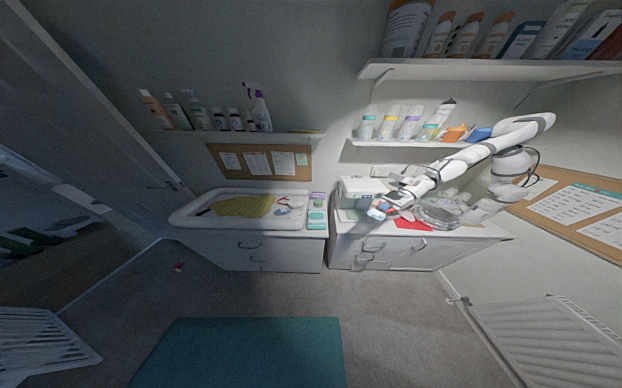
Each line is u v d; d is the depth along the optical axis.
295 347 0.811
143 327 0.883
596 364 0.484
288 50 0.531
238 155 0.853
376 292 1.087
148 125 0.747
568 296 0.579
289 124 0.726
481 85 0.592
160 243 1.478
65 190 2.499
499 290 0.796
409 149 0.810
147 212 1.151
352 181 0.707
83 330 0.867
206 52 0.540
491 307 0.776
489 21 0.470
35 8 0.473
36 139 0.704
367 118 0.569
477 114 0.671
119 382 0.699
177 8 0.466
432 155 0.834
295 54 0.538
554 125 0.631
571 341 0.532
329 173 0.950
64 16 0.484
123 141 0.682
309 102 0.652
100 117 0.603
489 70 0.463
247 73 0.582
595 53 0.439
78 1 0.461
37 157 0.786
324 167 0.916
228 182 1.034
